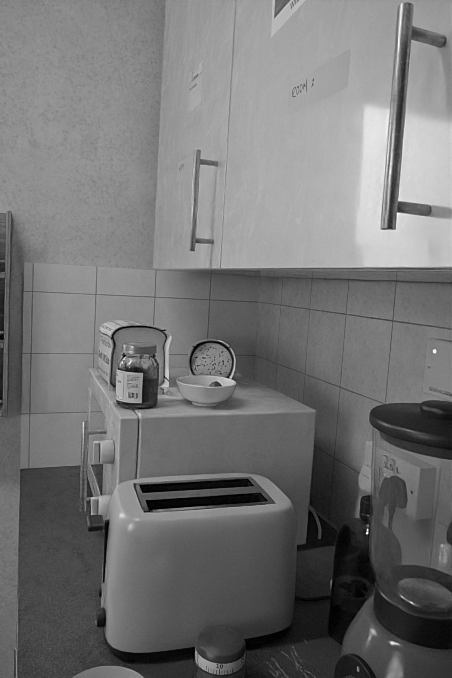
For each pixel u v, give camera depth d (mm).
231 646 633
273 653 714
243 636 714
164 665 679
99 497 907
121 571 672
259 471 946
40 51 1240
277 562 722
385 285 970
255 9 750
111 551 689
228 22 853
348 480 1067
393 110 395
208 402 936
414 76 435
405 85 392
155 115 1350
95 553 946
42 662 670
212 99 920
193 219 880
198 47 1005
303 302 1256
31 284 1286
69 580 857
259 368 1483
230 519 697
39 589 826
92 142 1304
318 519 1073
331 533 1080
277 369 1378
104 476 996
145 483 785
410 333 904
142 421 861
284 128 657
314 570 934
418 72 431
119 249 1357
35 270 1286
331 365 1136
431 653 509
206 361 1150
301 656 711
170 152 1186
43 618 757
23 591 818
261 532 709
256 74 742
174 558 674
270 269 735
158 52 1334
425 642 515
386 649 525
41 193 1277
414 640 519
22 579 850
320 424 1173
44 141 1266
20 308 1290
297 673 679
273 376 1399
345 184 528
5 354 1222
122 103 1318
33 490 1201
